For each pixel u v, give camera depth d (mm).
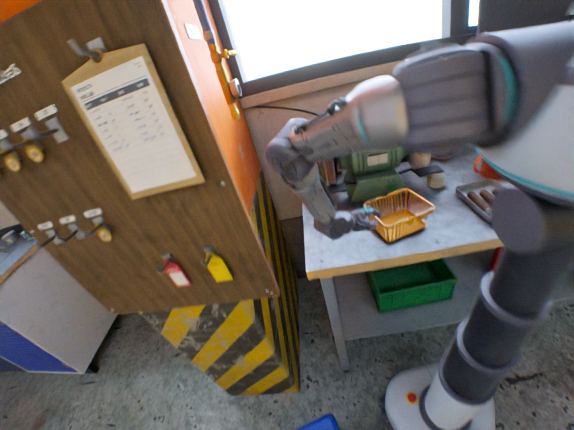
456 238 668
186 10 658
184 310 767
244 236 556
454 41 934
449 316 1157
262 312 871
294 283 1628
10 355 1336
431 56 187
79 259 611
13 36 314
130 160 431
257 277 638
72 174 462
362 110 242
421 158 821
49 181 471
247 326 815
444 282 1136
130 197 496
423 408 823
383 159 830
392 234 692
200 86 685
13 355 1332
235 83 709
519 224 285
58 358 1293
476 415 762
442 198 824
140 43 334
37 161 429
